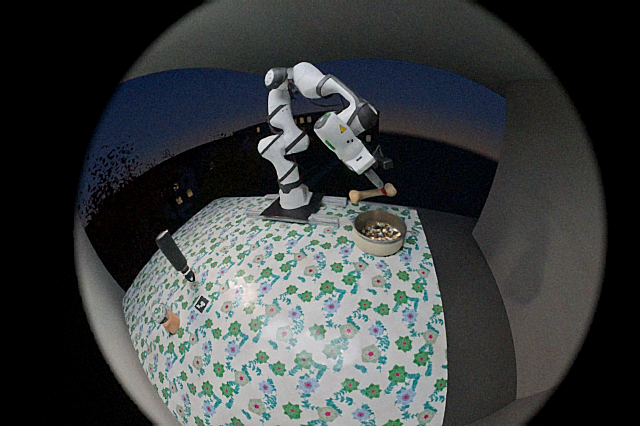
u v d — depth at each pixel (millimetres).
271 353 301
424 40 513
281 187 738
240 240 670
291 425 144
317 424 155
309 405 197
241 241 664
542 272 488
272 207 822
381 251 555
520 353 390
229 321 355
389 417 161
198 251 599
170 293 373
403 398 198
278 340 334
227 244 646
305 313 406
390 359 290
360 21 421
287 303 430
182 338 251
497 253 1248
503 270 1085
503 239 1160
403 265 538
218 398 147
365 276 510
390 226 701
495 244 1309
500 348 599
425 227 2083
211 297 411
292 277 510
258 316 385
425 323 356
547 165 373
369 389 232
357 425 153
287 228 737
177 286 412
